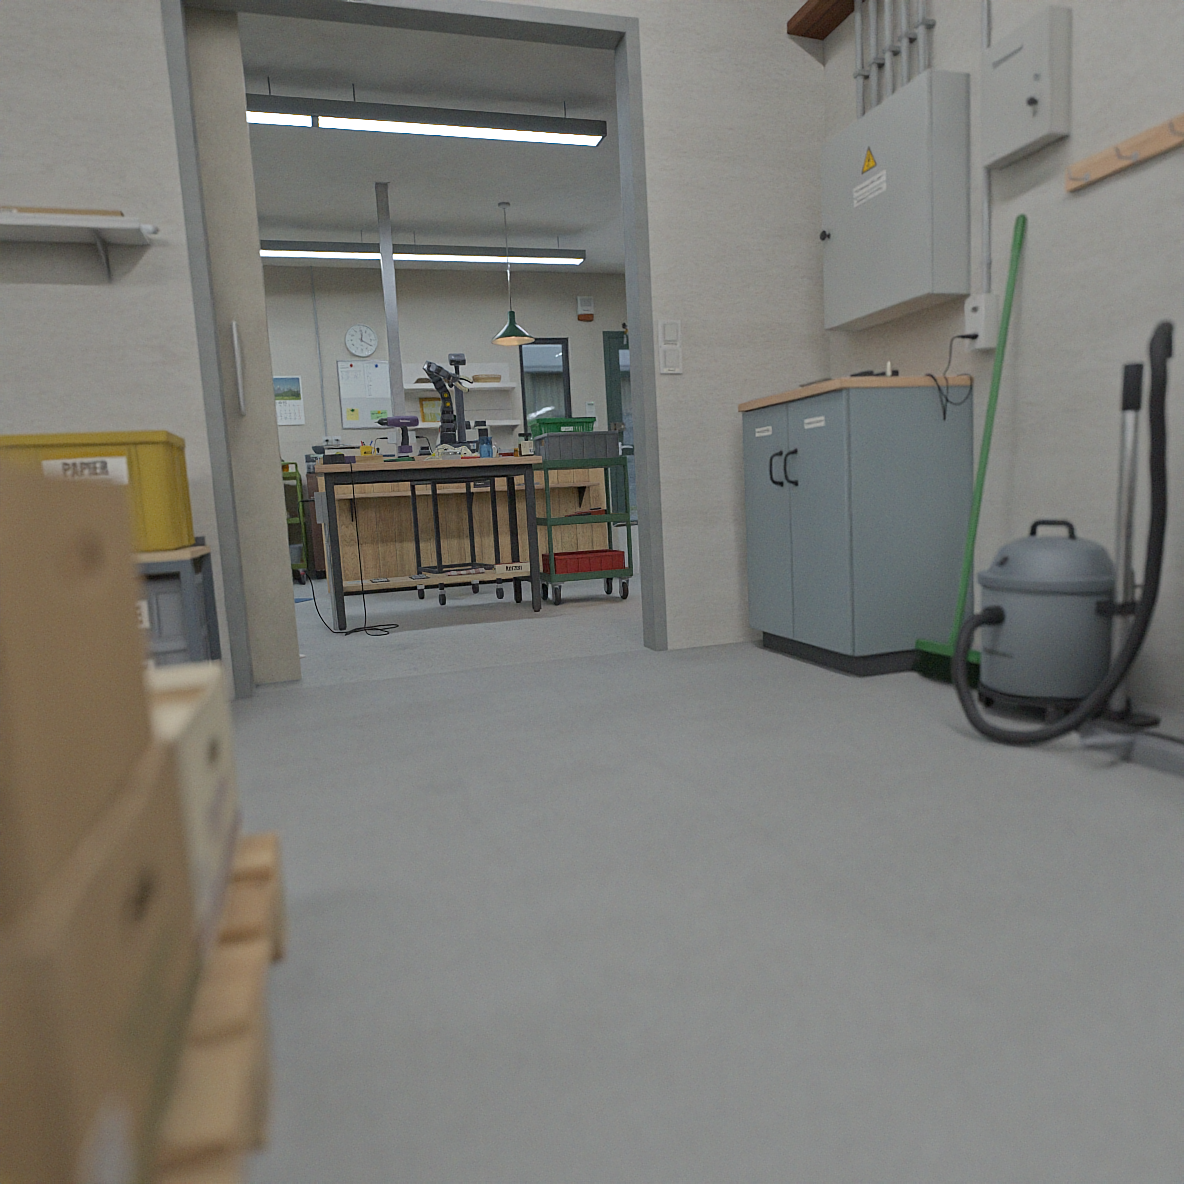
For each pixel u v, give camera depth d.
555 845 1.471
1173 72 1.933
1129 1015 0.931
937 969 1.038
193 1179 0.613
